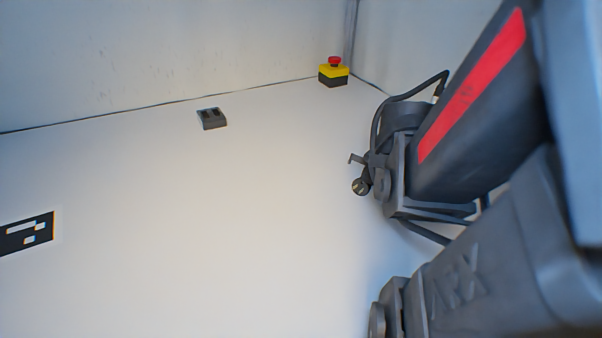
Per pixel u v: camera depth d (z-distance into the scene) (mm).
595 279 77
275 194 560
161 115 790
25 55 652
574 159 64
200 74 850
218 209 526
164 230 487
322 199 553
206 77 864
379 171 309
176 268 432
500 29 129
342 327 373
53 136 698
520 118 129
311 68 1013
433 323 173
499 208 119
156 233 481
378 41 920
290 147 685
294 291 409
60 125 737
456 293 147
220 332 364
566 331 98
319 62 1019
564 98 67
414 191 233
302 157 656
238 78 905
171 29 758
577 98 63
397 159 255
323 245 471
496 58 131
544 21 78
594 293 75
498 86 126
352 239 481
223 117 745
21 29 628
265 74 946
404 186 262
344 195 563
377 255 458
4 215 503
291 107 844
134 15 710
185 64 814
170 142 690
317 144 698
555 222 88
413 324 206
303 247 467
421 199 242
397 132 322
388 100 354
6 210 512
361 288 415
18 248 452
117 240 469
